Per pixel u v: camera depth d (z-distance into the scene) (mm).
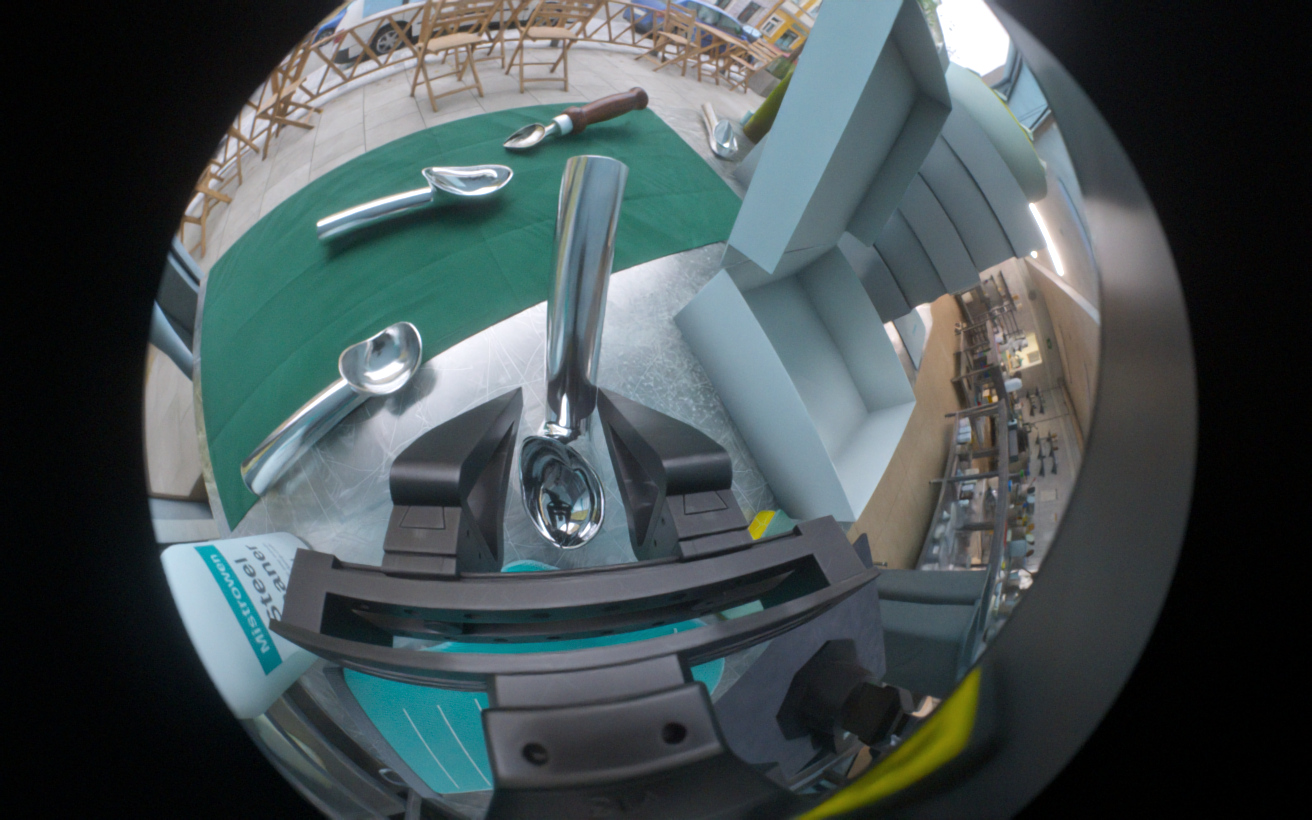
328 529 118
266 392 100
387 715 83
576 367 122
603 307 120
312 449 122
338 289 142
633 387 243
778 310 337
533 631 64
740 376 245
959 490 2329
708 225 323
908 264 288
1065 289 1852
